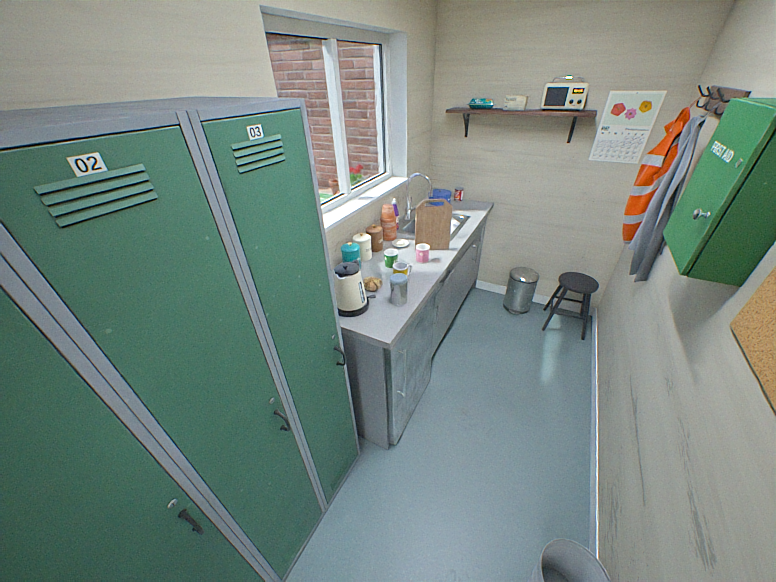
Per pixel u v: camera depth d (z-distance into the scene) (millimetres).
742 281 936
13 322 448
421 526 1569
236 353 822
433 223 1943
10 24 649
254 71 1142
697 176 1077
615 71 1979
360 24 1610
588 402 2128
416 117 2360
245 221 746
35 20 677
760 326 807
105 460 603
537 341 2613
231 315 778
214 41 999
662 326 1398
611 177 2271
